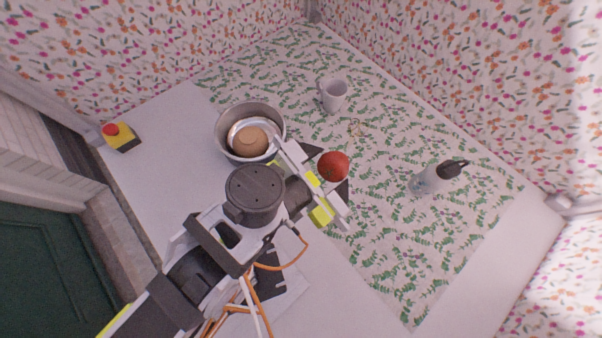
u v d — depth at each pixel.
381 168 0.686
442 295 0.554
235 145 0.645
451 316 0.537
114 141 0.638
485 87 0.620
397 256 0.586
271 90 0.795
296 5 0.896
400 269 0.574
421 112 0.775
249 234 0.235
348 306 0.539
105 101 0.676
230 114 0.667
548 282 0.531
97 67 0.601
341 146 0.713
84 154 1.547
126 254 1.387
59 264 1.131
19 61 0.497
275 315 0.517
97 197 1.524
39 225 1.187
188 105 0.760
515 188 0.672
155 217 0.610
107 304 1.204
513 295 0.559
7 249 0.981
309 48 0.884
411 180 0.647
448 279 0.568
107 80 0.639
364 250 0.590
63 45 0.526
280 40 0.898
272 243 0.570
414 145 0.722
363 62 0.862
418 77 0.759
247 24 0.810
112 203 1.511
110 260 1.366
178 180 0.653
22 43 0.481
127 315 0.217
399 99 0.795
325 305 0.539
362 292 0.552
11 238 1.027
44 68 0.532
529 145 0.624
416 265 0.579
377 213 0.630
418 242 0.602
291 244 0.592
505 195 0.662
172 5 0.614
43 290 0.992
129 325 0.215
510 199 0.658
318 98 0.787
